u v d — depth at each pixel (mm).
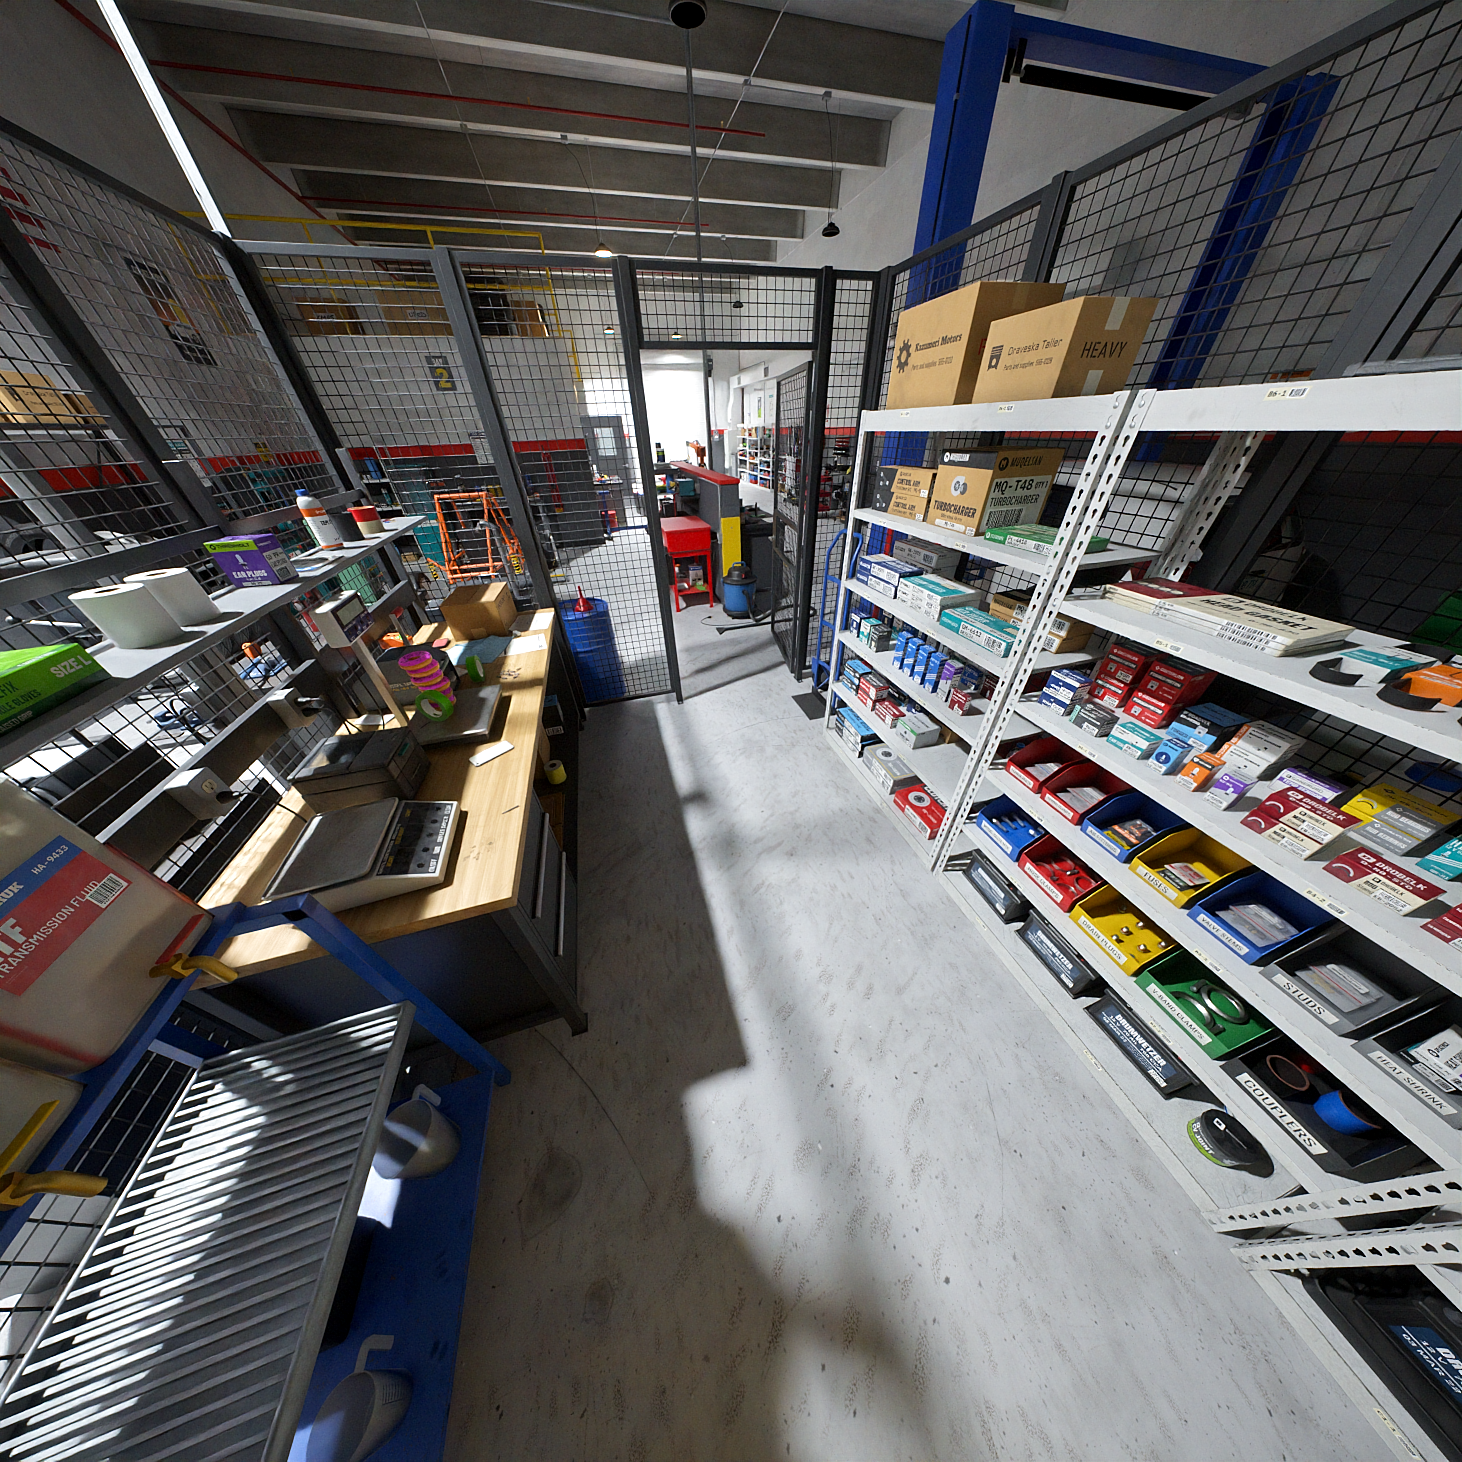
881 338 2384
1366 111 3246
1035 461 1451
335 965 1088
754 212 10047
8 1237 462
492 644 2246
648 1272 1126
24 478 1043
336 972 1104
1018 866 1620
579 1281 1118
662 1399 978
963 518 1590
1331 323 3575
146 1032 612
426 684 1533
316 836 1063
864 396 2588
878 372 2461
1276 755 1047
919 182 7091
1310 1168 959
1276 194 3461
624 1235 1179
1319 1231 1100
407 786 1277
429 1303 998
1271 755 1056
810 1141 1322
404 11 4665
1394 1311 948
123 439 1138
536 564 2593
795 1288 1098
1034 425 1196
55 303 1028
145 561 1046
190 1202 768
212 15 5131
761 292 13208
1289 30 3494
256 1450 596
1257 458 4116
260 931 969
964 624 1657
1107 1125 1331
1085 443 5501
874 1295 1086
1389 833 906
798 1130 1343
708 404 4993
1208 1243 1137
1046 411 1158
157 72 5363
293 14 4535
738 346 2281
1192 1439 922
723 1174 1269
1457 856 832
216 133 6240
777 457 3483
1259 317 3936
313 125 6835
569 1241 1173
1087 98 4807
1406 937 764
